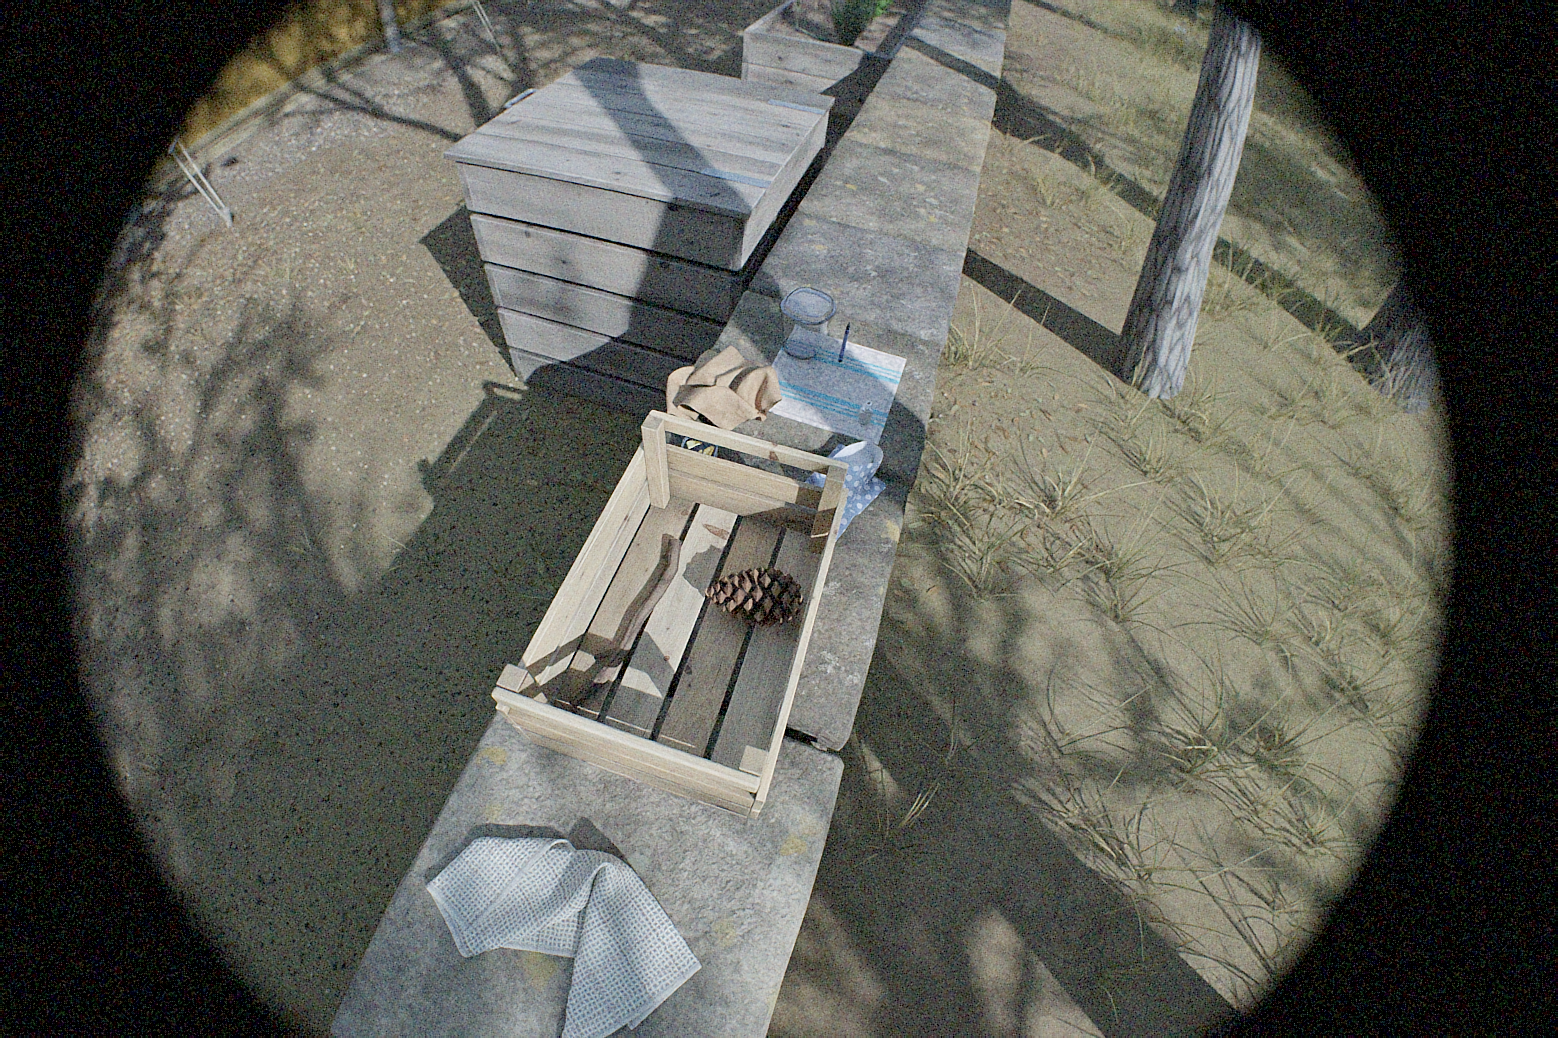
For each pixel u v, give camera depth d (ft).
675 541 2.925
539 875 2.115
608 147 4.865
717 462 2.812
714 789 2.030
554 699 2.511
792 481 2.780
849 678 2.696
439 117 10.952
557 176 4.607
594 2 16.162
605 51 13.486
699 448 3.293
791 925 2.130
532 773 2.367
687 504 3.130
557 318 5.892
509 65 12.744
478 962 1.970
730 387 3.550
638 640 2.725
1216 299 9.215
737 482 2.882
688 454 2.827
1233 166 5.592
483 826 2.236
